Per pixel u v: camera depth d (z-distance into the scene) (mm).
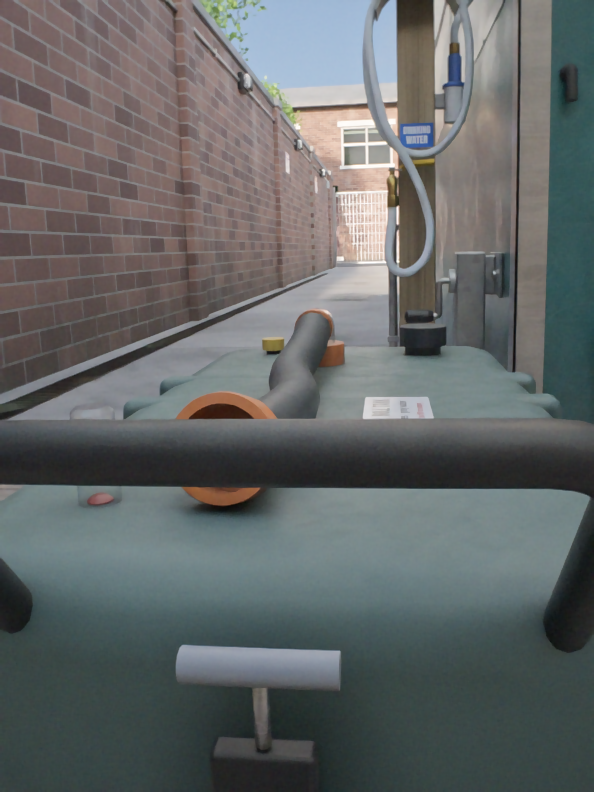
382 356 952
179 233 3690
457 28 1481
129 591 335
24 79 2081
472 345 1299
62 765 345
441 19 2425
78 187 2466
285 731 326
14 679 337
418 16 1455
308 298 5455
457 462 208
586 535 244
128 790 343
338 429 215
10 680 338
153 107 3272
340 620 318
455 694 312
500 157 1261
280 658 273
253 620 323
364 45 1445
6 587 314
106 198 2718
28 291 2117
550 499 400
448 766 320
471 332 1295
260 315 4127
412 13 1455
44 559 353
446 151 2367
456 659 311
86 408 1737
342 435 214
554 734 310
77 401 1826
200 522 384
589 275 1112
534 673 306
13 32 2012
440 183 2648
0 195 1956
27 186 2108
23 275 2087
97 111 2627
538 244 1109
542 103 1066
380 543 349
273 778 280
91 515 399
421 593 320
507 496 408
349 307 4491
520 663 308
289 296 5769
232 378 822
